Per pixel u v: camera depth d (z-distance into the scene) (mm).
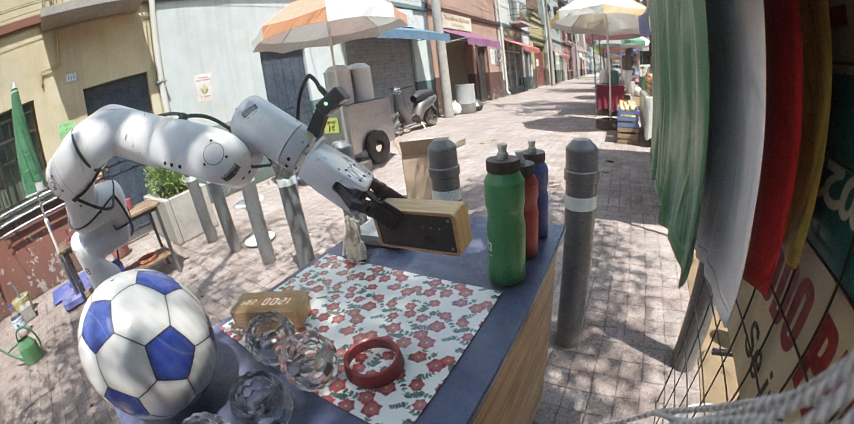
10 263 1901
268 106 472
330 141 4892
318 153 483
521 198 579
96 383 259
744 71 196
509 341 508
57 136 2376
